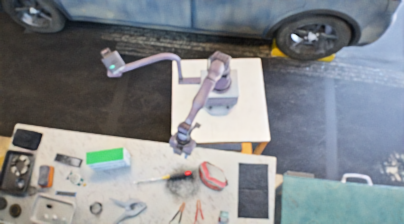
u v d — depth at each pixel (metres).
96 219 1.341
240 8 2.225
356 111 2.514
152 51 2.757
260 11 2.209
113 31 2.847
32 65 2.699
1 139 2.414
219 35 2.830
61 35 2.832
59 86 2.610
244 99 1.742
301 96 2.571
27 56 2.740
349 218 1.336
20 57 2.737
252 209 1.357
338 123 2.471
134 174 1.423
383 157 2.351
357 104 2.541
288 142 2.405
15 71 2.676
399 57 2.741
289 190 1.390
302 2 2.077
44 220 1.332
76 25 2.879
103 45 2.783
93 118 2.488
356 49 2.769
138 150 1.471
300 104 2.541
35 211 1.345
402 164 2.325
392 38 2.831
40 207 1.355
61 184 1.403
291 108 2.526
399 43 2.809
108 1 2.344
